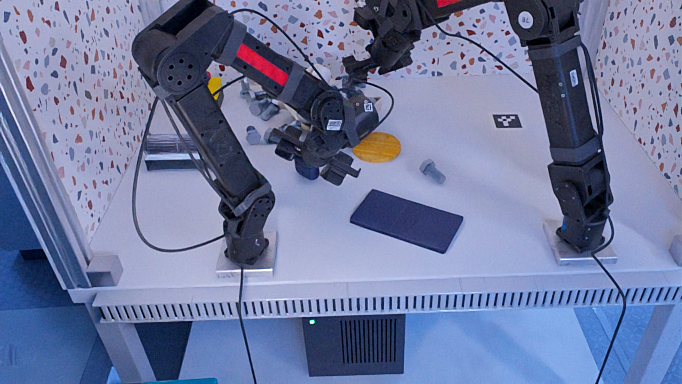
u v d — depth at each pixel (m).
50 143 0.869
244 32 0.712
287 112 1.306
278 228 0.994
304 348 1.452
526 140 1.178
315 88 0.833
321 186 1.084
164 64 0.653
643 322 1.751
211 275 0.912
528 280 0.881
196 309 0.889
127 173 1.142
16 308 1.897
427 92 1.353
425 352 1.428
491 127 1.222
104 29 1.075
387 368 1.367
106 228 1.013
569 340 1.439
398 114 1.280
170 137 1.138
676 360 1.642
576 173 0.836
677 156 1.018
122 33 1.160
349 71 1.101
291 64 0.788
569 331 1.460
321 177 1.106
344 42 1.357
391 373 1.379
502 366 1.387
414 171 1.109
